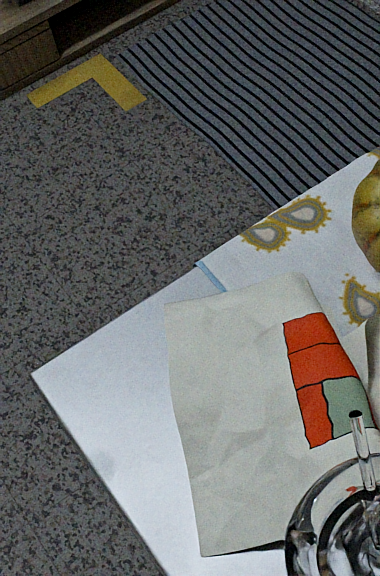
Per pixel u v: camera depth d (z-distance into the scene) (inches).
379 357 23.83
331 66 72.26
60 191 68.84
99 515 54.12
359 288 25.18
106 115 72.72
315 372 22.49
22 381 59.96
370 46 72.78
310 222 26.66
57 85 75.37
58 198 68.47
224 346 24.10
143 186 68.05
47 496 55.22
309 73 72.14
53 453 56.76
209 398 23.04
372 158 27.56
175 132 70.71
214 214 65.69
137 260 64.28
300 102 70.51
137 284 63.12
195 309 25.20
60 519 54.29
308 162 67.01
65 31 77.76
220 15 77.17
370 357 23.86
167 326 24.98
